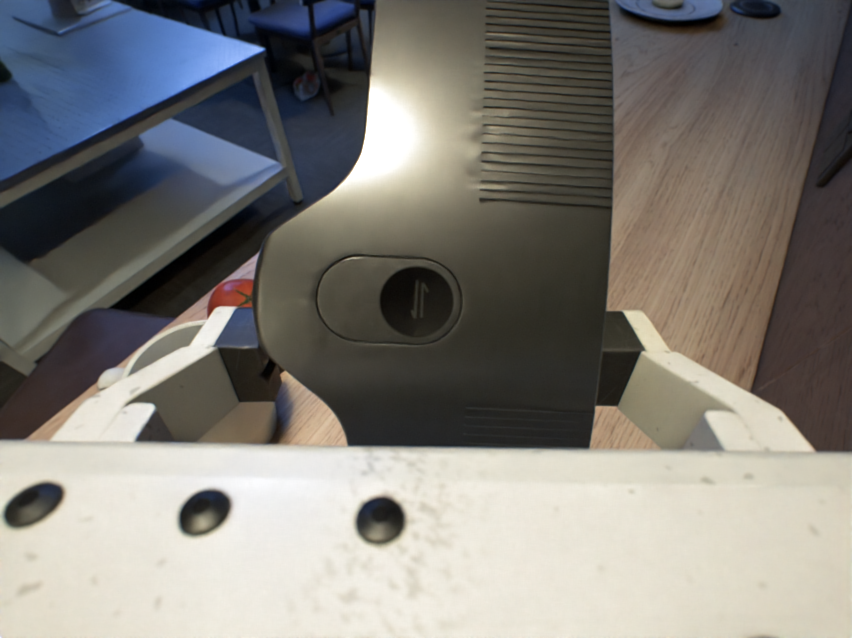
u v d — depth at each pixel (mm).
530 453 60
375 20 89
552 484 55
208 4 2611
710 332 407
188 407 89
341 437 351
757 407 75
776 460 58
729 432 71
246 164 1945
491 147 86
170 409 85
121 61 1517
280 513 52
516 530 50
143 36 1642
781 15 853
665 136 604
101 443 62
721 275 450
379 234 85
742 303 428
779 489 54
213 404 95
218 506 52
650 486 55
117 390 79
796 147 585
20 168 1146
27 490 53
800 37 792
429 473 57
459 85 87
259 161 1957
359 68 2989
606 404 100
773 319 410
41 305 1478
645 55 755
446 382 87
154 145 2046
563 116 86
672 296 434
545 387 87
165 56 1537
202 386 90
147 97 1364
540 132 86
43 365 749
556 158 86
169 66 1490
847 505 52
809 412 277
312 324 85
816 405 274
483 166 85
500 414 88
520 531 50
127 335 780
